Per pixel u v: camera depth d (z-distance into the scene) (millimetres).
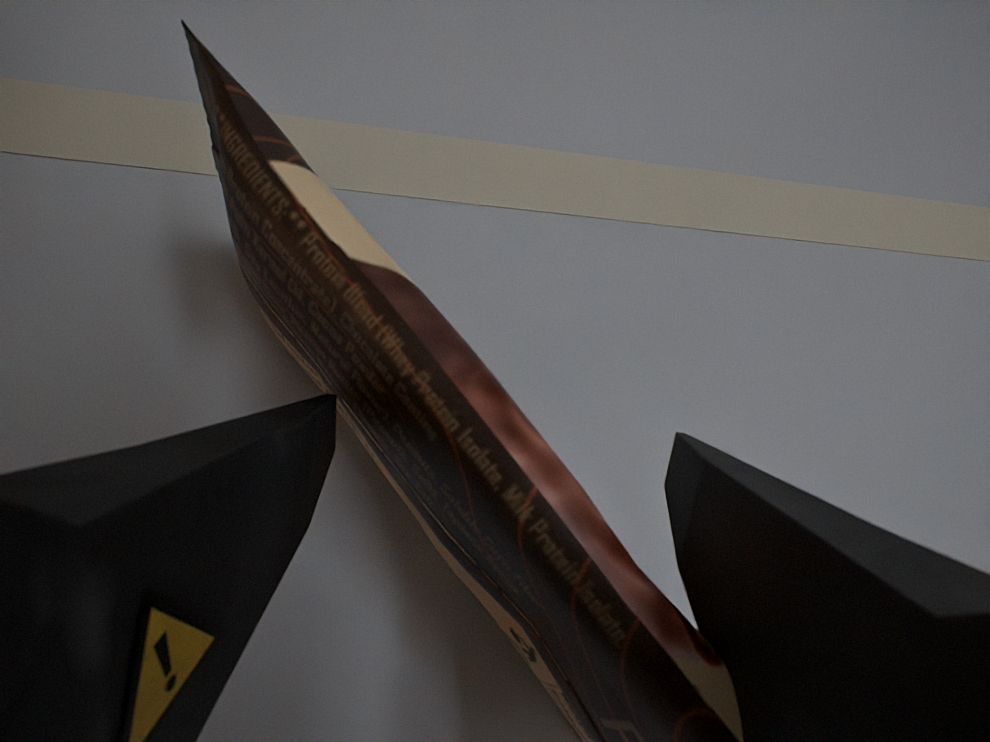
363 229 95
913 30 238
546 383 156
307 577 129
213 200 154
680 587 145
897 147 213
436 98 179
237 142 93
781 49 218
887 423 173
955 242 203
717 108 201
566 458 150
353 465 139
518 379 154
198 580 70
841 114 213
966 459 175
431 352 88
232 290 147
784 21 223
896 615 56
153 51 164
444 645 130
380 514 137
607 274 171
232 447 74
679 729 80
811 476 162
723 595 85
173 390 136
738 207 188
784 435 165
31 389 130
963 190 213
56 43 159
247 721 119
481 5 195
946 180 213
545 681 113
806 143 204
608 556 84
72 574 51
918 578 59
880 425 173
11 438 127
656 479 153
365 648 127
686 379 164
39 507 54
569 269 168
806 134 206
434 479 95
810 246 189
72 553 51
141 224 148
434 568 135
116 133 154
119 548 56
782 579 73
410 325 89
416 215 164
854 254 192
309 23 178
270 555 86
